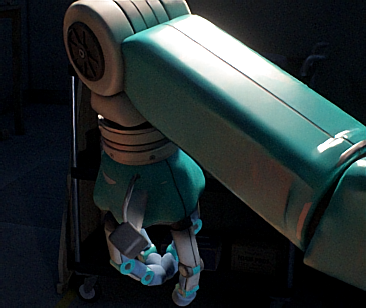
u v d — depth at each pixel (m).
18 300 2.497
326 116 0.366
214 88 0.380
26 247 2.990
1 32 5.575
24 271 2.748
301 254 2.521
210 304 2.506
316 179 0.335
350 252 0.328
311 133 0.355
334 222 0.330
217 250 2.428
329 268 0.340
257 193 0.375
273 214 0.371
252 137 0.360
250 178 0.374
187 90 0.388
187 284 0.539
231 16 2.561
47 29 5.988
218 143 0.384
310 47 2.514
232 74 0.389
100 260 2.509
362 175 0.318
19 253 2.924
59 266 2.557
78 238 2.414
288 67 2.398
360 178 0.319
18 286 2.612
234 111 0.368
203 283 2.327
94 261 2.499
